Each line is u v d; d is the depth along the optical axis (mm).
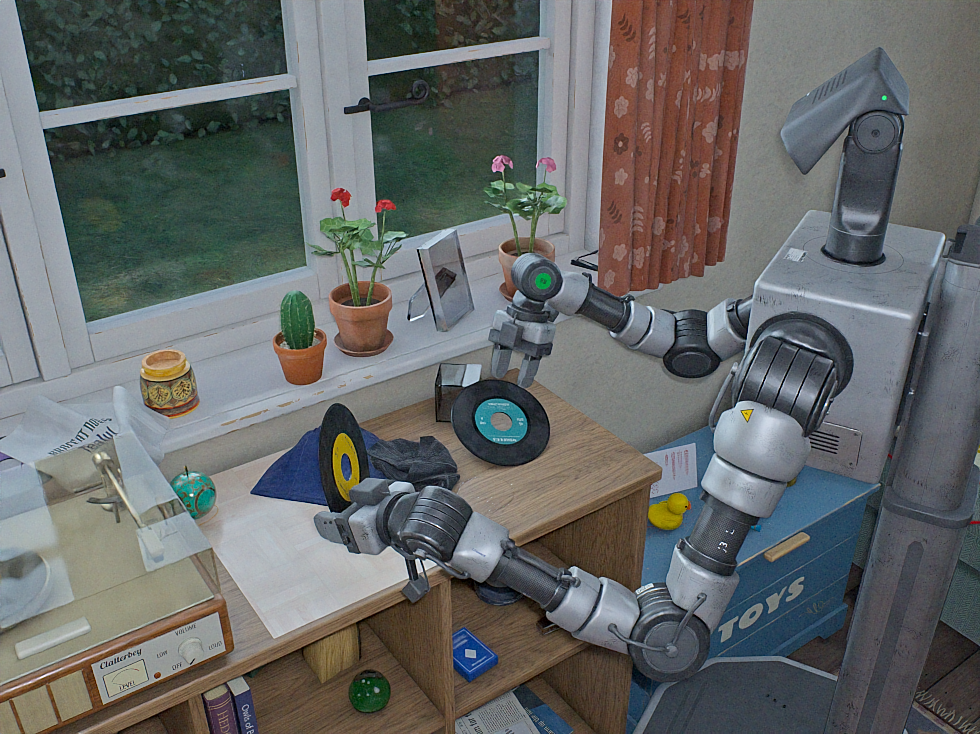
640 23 1670
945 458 1233
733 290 2242
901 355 1122
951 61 2385
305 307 1592
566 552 1882
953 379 1183
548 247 1937
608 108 1725
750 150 2076
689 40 1738
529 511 1504
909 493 1280
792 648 2225
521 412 1673
